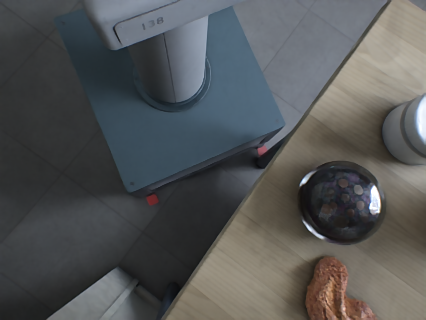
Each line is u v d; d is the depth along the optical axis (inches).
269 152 40.54
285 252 14.36
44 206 47.51
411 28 16.14
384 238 14.69
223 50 39.72
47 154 48.54
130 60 38.89
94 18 14.51
